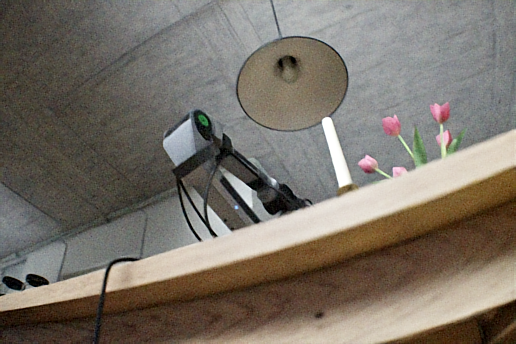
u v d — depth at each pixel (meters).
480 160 0.233
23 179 3.581
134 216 3.937
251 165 0.686
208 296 0.348
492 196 0.244
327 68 1.204
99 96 2.825
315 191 4.082
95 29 2.339
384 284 0.271
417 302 0.247
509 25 2.425
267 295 0.317
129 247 3.635
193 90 2.877
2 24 2.145
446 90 2.999
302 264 0.302
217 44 2.562
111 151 3.352
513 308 0.300
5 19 2.120
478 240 0.250
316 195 4.146
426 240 0.275
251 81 1.227
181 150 0.561
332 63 1.160
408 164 3.819
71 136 3.147
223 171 3.496
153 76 2.733
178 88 2.849
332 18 2.439
